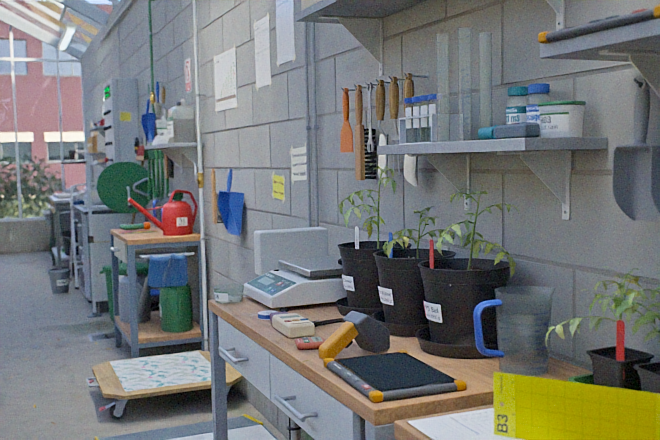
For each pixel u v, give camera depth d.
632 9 1.441
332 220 2.824
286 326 1.905
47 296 7.282
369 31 2.370
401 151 1.885
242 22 3.740
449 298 1.683
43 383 4.389
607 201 1.525
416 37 2.190
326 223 2.887
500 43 1.825
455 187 1.967
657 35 1.113
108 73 8.475
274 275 2.429
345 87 2.659
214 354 2.432
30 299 7.140
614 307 1.388
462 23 1.970
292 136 3.172
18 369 4.702
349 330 1.705
